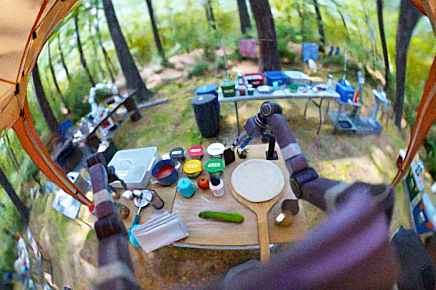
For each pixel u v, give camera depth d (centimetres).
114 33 316.5
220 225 62.7
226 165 87.5
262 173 76.8
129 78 445.8
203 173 86.7
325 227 10.3
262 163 81.4
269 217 60.5
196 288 9.4
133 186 86.3
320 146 191.4
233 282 9.1
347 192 21.3
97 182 43.3
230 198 71.7
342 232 8.9
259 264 10.1
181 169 92.4
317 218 124.0
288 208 60.0
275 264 9.3
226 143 236.0
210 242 57.8
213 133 227.2
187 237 61.0
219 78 516.7
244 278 9.1
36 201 227.3
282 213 51.2
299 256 9.1
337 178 148.0
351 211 9.9
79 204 116.4
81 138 206.1
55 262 99.3
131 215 73.6
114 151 232.8
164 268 119.0
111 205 39.7
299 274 8.0
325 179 34.8
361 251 6.5
